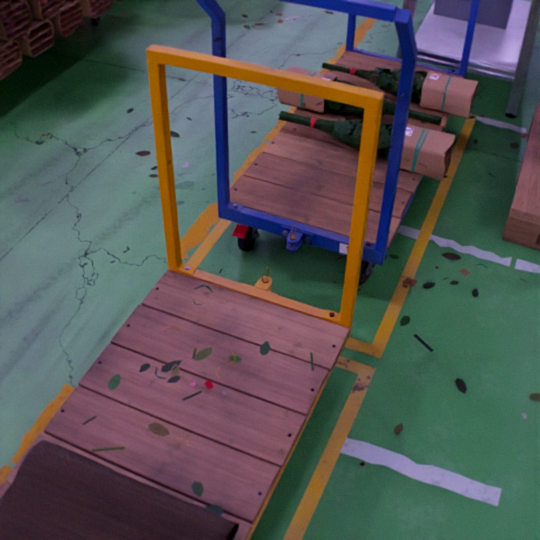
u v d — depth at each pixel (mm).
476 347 2030
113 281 2213
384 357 2001
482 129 2926
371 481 1705
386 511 1644
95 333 2051
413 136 2275
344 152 2395
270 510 1645
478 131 2912
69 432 1554
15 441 1767
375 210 2164
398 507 1652
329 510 1646
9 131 2869
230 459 1515
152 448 1531
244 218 2155
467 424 1831
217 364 1711
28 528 1365
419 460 1750
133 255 2304
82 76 3226
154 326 1799
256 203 2179
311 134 2476
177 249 1912
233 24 3666
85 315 2103
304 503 1659
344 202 2193
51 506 1399
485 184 2630
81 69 3280
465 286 2219
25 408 1845
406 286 2213
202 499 1441
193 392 1648
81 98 3069
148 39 3524
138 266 2265
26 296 2157
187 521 1344
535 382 1934
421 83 2571
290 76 1411
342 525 1617
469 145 2829
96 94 3095
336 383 1931
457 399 1892
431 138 2265
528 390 1913
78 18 3160
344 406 1873
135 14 3773
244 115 2962
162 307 1849
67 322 2080
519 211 2287
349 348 2025
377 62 2911
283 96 2579
